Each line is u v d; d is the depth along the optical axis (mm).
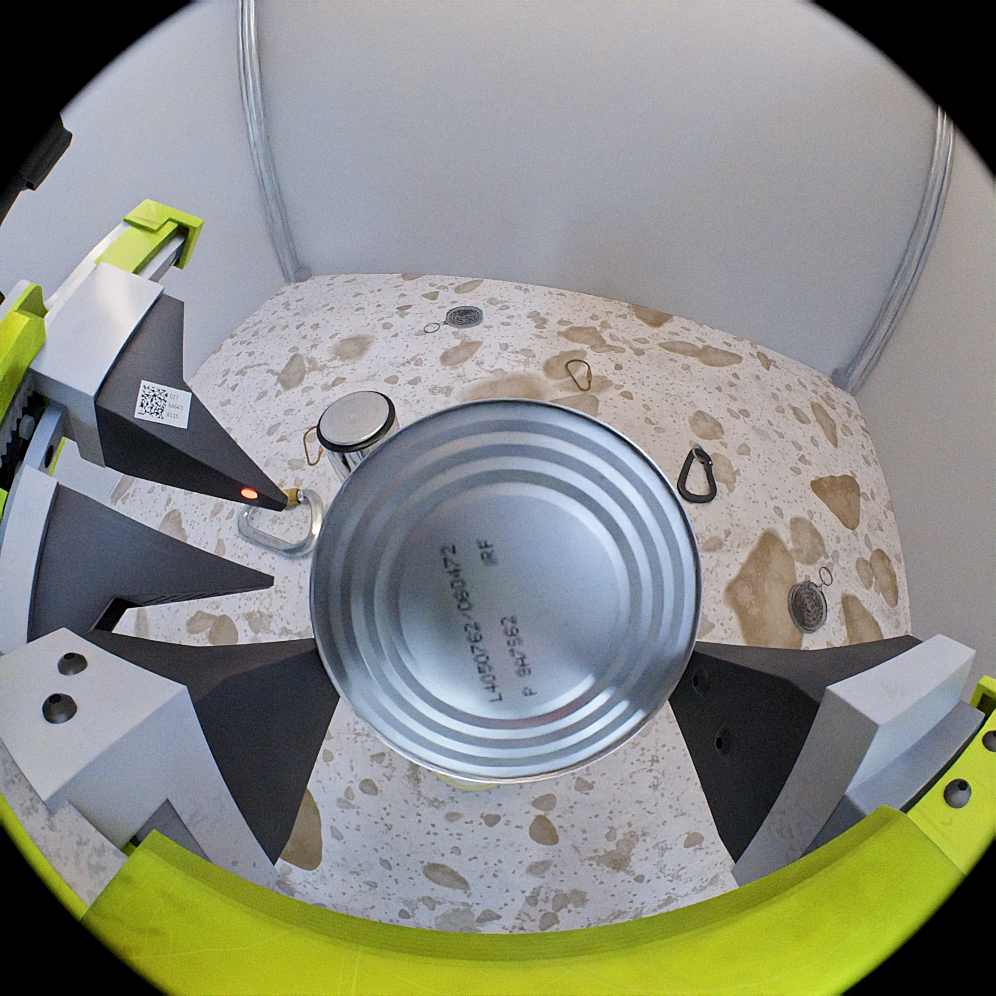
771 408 489
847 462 441
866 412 489
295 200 543
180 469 76
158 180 261
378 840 232
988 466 178
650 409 474
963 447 231
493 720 69
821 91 130
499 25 217
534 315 583
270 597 345
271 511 397
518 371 507
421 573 70
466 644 70
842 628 315
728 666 57
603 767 271
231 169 393
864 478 426
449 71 305
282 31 164
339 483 416
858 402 516
